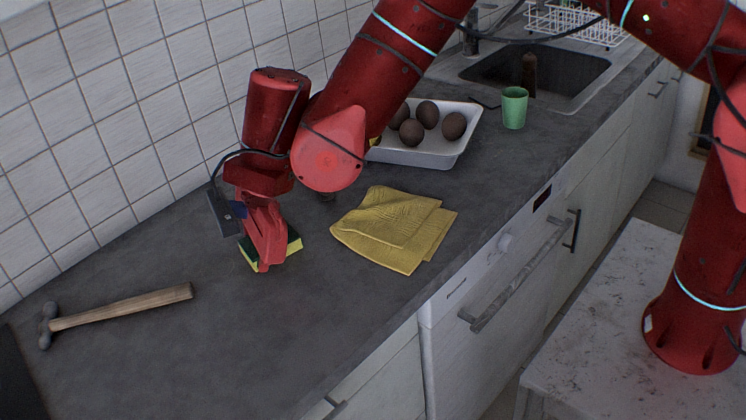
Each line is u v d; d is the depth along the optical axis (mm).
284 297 842
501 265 1123
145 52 933
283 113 756
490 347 1276
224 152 1168
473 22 1508
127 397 701
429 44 620
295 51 1214
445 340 1042
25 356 775
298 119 779
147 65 947
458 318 1050
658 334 658
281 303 832
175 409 681
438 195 1021
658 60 1512
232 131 1164
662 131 2116
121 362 756
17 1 465
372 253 895
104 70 883
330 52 1298
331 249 927
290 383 704
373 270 872
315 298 833
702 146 2176
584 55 1543
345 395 845
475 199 998
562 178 1218
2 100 752
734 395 582
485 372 1325
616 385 632
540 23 1752
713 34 481
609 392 625
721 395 587
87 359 765
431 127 1213
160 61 965
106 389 714
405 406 1047
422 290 826
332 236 956
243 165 788
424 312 943
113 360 761
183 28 975
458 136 1159
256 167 792
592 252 1809
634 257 815
